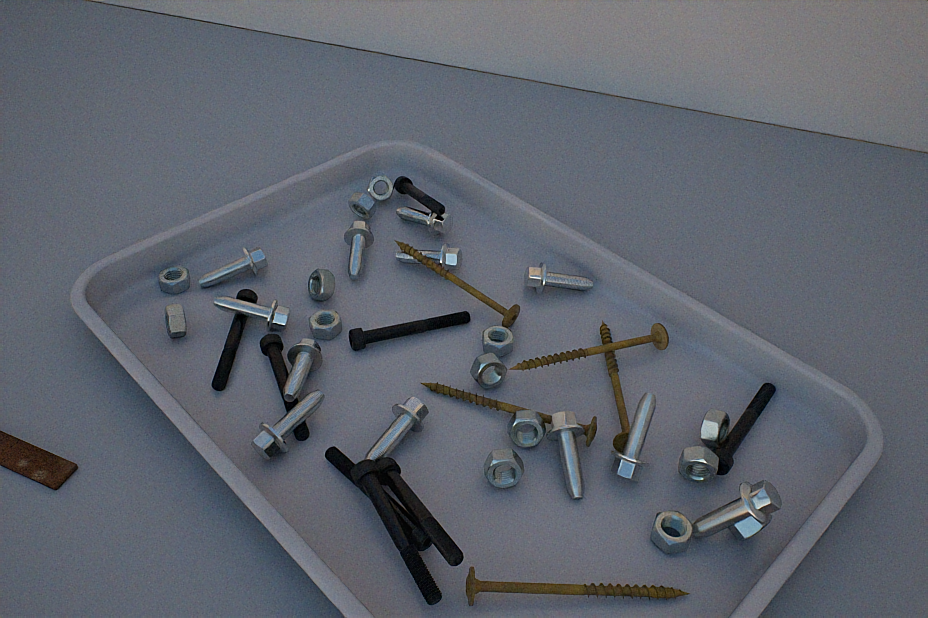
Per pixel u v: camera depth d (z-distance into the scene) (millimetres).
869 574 374
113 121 669
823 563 378
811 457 424
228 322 487
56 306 494
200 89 718
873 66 649
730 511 368
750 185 629
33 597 351
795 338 496
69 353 464
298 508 389
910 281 544
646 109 720
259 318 475
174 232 512
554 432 408
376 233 561
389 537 379
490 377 454
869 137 686
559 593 352
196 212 574
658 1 671
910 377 474
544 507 395
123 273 498
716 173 641
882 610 361
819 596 365
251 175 614
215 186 600
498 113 704
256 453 413
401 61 777
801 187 629
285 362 463
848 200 618
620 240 567
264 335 479
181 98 703
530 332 490
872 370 477
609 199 606
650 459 419
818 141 687
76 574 360
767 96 692
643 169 641
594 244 519
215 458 379
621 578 367
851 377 472
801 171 648
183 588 357
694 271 543
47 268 521
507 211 561
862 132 686
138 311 491
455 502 395
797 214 600
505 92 735
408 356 471
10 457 402
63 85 714
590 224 581
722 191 621
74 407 433
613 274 512
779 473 416
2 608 346
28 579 357
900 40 630
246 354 467
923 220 601
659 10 676
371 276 525
